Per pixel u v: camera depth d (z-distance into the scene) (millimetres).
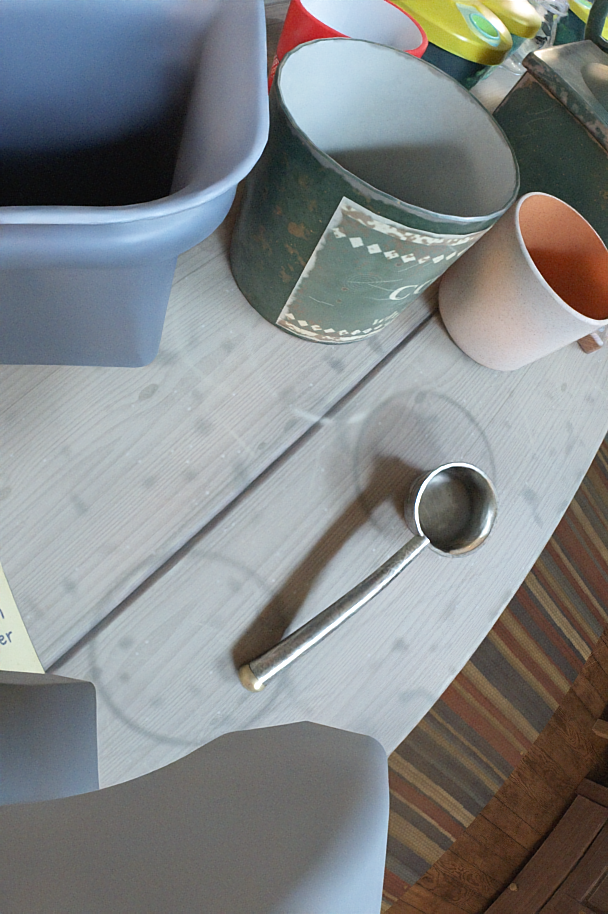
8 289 116
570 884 731
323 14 207
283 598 197
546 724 1027
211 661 183
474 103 156
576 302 227
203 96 102
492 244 199
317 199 138
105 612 178
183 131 150
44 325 148
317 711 188
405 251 147
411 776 909
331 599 202
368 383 233
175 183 133
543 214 211
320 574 204
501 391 255
